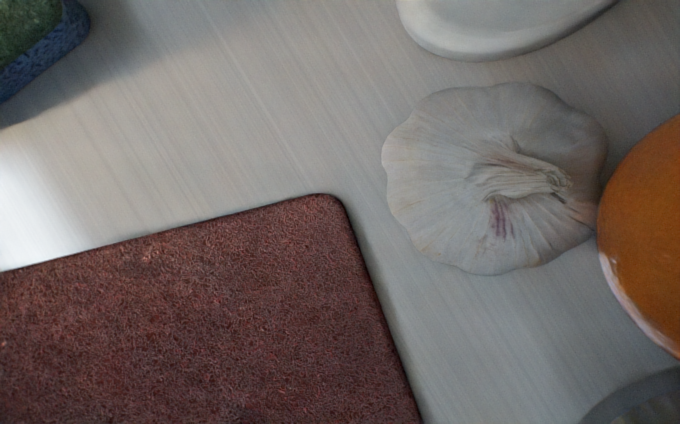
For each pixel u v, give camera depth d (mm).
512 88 286
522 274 317
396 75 319
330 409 312
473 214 278
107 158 325
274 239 313
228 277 314
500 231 280
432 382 319
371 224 320
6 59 296
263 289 313
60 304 317
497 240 281
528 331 317
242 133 322
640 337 315
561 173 269
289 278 313
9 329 319
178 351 315
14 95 327
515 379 317
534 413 317
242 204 323
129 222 325
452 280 318
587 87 315
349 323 312
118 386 316
